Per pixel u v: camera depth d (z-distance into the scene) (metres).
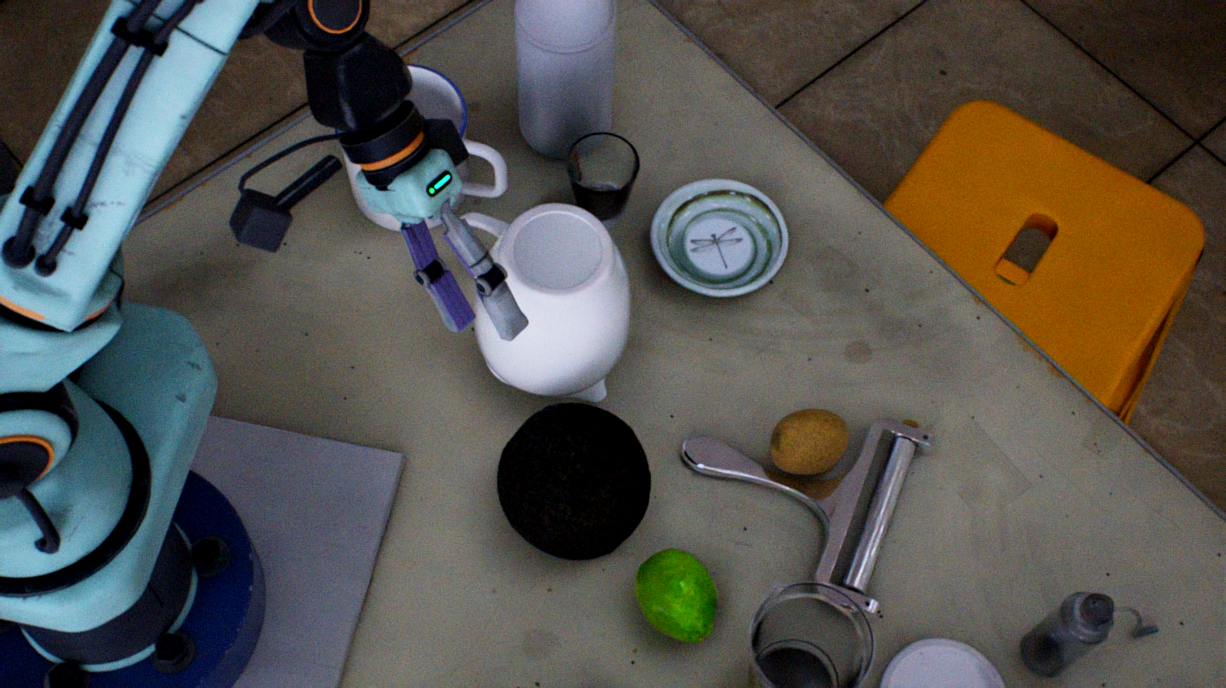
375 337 1.083
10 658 0.911
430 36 1.206
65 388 0.724
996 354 1.096
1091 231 1.497
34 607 0.787
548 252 0.961
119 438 0.802
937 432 1.066
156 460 0.823
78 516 0.759
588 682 0.976
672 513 1.031
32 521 0.741
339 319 1.088
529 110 1.124
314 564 0.993
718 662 0.985
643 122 1.177
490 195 1.112
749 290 1.086
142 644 0.904
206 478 1.017
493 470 1.040
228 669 0.934
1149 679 0.991
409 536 1.016
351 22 0.811
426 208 0.859
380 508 1.012
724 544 1.022
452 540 1.016
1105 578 1.021
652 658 0.984
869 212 1.147
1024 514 1.040
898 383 1.082
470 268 0.886
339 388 1.064
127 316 0.861
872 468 1.051
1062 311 1.454
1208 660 0.998
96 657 0.895
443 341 1.083
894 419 1.069
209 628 0.924
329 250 1.114
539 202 1.140
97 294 0.657
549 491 0.951
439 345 1.082
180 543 0.912
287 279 1.102
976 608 1.008
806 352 1.091
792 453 1.010
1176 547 1.033
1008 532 1.034
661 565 0.967
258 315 1.087
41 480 0.745
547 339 0.971
